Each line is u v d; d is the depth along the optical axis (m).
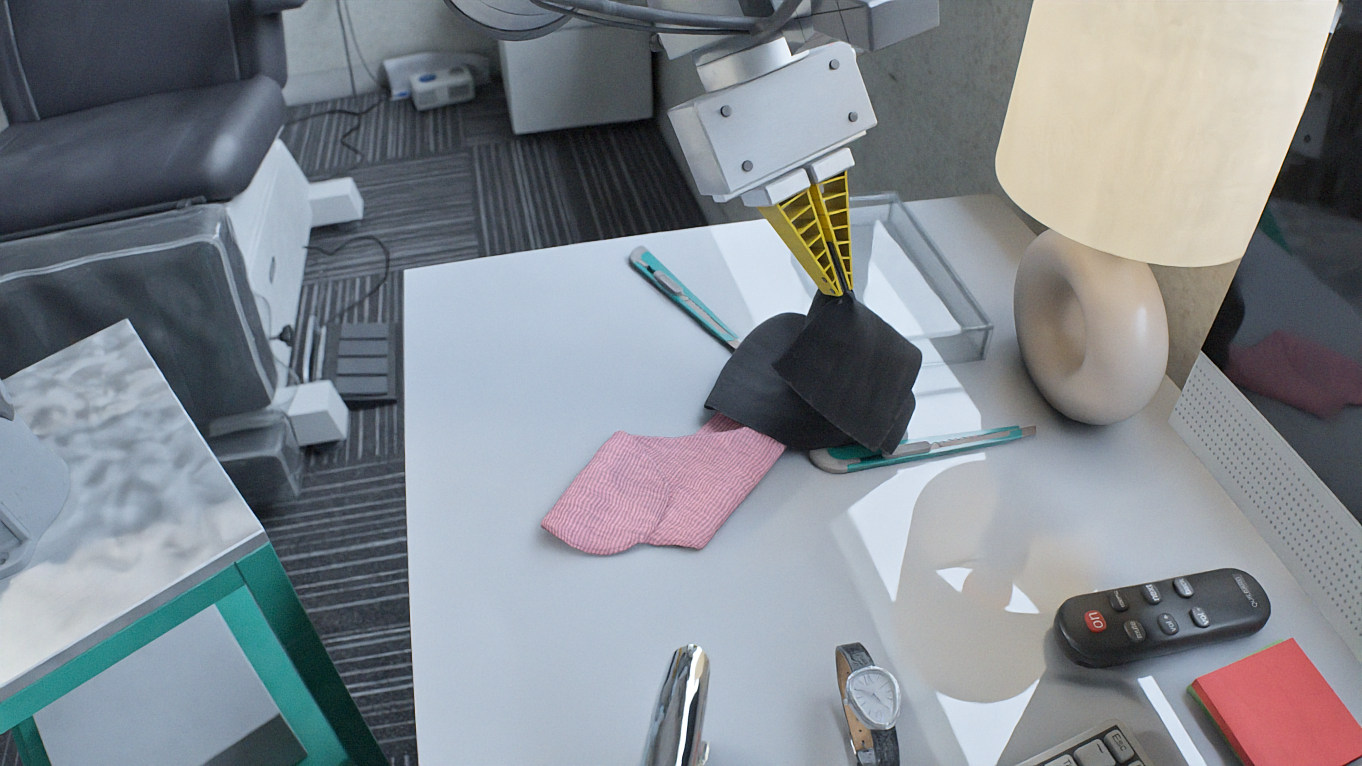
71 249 1.194
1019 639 0.482
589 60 2.412
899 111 1.110
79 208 1.294
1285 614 0.484
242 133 1.403
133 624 0.644
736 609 0.502
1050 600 0.500
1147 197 0.447
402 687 1.276
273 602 0.738
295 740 0.937
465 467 0.585
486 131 2.639
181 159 1.317
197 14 1.602
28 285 1.184
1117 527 0.540
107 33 1.569
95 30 1.561
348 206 2.164
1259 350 0.406
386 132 2.658
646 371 0.656
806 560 0.527
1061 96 0.456
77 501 0.714
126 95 1.635
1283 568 0.509
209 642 0.961
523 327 0.696
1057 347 0.621
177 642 0.959
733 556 0.530
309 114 2.787
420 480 0.577
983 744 0.435
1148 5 0.394
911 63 1.053
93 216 1.313
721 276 0.745
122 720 0.880
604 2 0.422
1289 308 0.383
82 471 0.741
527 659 0.478
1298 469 0.389
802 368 0.553
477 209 2.292
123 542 0.681
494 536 0.542
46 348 1.240
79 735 0.863
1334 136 0.341
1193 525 0.538
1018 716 0.446
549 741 0.441
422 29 2.807
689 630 0.492
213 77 1.666
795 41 0.433
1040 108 0.474
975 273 0.748
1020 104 0.495
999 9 0.846
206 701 0.904
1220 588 0.477
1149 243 0.461
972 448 0.591
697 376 0.651
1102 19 0.416
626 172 2.427
